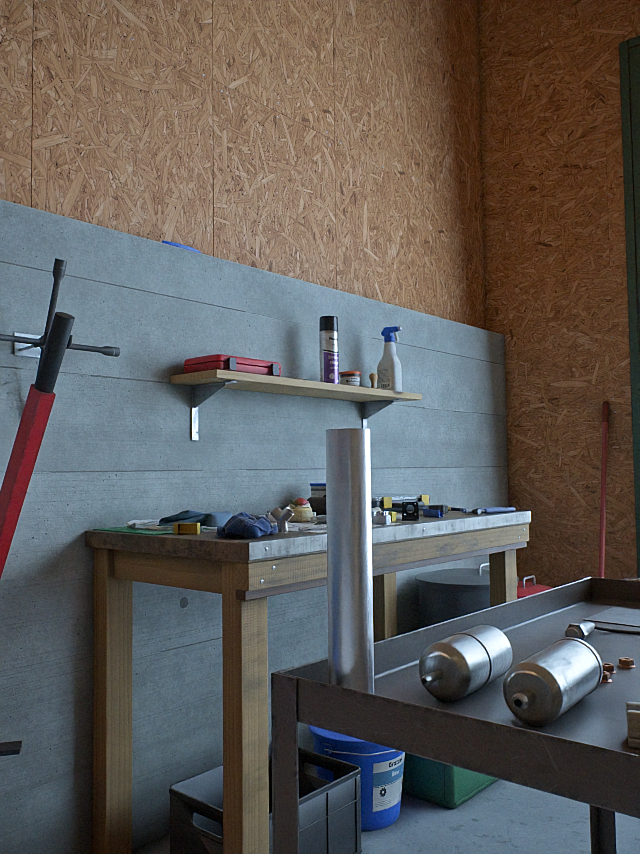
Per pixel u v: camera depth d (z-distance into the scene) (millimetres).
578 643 702
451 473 3300
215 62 2483
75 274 1943
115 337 2025
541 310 3611
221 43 2507
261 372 2196
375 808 2084
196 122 2408
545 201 3617
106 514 1980
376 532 1866
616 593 1196
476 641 720
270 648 2413
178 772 2118
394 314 3024
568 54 3567
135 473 2055
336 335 2526
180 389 2186
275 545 1595
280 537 1667
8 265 1807
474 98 3822
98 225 2116
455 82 3683
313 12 2880
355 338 2822
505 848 1983
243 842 1551
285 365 2526
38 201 1981
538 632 980
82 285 1956
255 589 1554
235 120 2540
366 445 665
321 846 1839
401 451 3019
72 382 1923
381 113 3193
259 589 1566
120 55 2199
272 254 2647
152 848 2005
